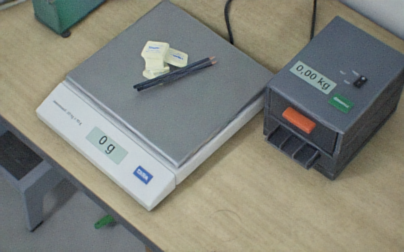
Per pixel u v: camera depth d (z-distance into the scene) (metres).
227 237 1.558
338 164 1.578
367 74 1.563
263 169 1.642
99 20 1.868
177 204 1.599
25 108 1.731
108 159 1.620
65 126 1.667
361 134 1.593
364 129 1.590
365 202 1.598
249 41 1.830
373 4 1.843
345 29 1.627
